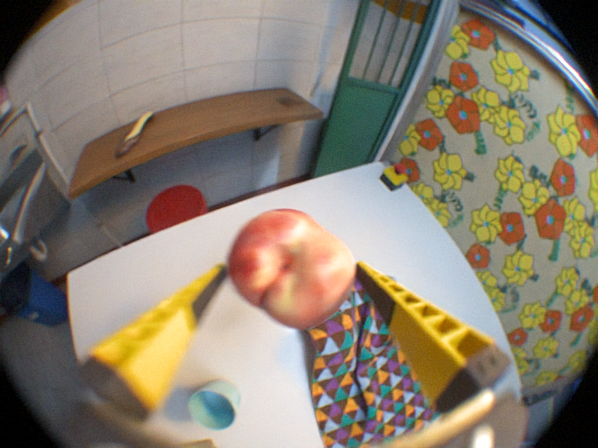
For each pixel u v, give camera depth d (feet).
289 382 0.941
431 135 1.643
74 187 1.074
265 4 1.399
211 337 1.028
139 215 2.951
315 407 0.834
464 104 1.156
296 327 0.386
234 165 3.496
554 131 0.397
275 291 0.372
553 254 0.626
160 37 1.161
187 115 1.860
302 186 1.861
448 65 1.072
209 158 3.055
